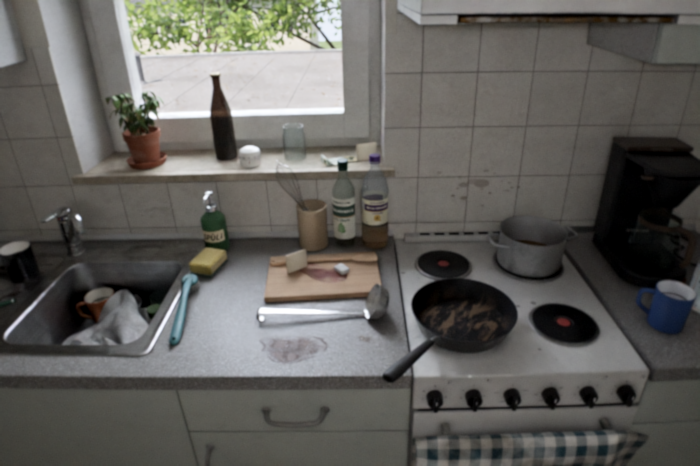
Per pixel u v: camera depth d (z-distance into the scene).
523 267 1.273
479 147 1.376
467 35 1.236
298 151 1.552
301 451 1.101
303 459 1.114
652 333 1.062
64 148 1.383
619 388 0.992
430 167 1.405
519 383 0.990
